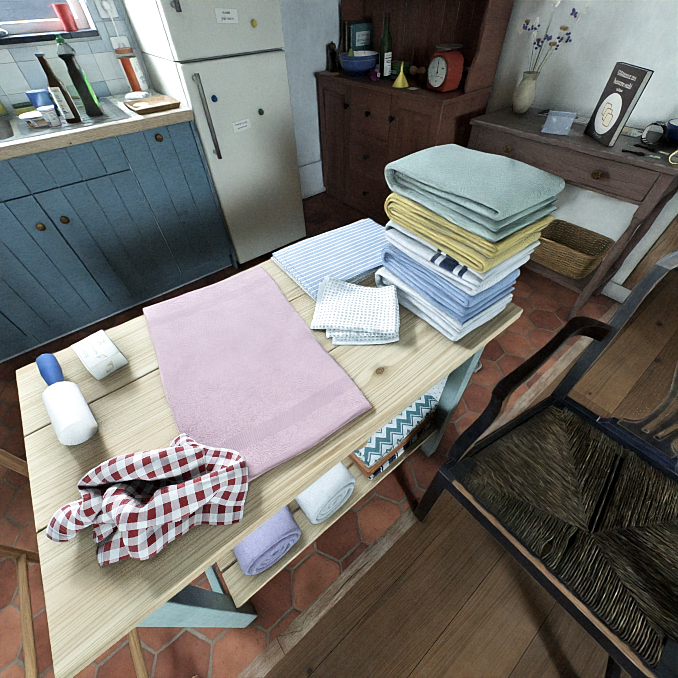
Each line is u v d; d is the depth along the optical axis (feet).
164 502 1.406
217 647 3.064
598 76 4.897
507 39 5.549
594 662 2.926
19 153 4.041
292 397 1.906
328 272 2.634
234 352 2.153
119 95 5.658
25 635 2.643
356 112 7.088
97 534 1.404
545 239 5.561
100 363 2.001
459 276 1.882
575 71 5.070
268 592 3.331
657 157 4.006
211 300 2.518
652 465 2.714
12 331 5.191
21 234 4.591
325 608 3.228
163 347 2.195
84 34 5.067
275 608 3.244
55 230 4.802
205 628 3.158
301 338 2.216
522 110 5.423
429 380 1.976
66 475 1.650
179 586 1.354
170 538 1.434
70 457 1.714
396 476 4.071
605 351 5.310
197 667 2.978
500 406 2.301
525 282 6.555
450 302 2.026
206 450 1.695
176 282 6.673
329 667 2.953
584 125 4.952
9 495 4.051
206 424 1.802
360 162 7.727
